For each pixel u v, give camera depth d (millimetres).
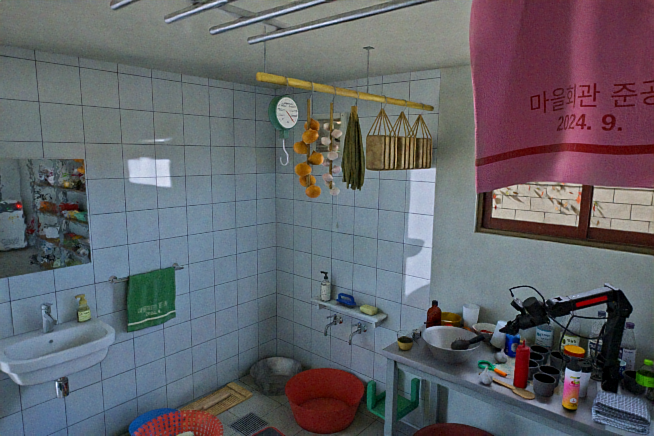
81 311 2344
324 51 2068
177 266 2810
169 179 2741
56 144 2239
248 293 3345
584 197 2093
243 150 3161
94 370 2511
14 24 1689
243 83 3072
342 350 3158
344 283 3077
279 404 3052
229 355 3267
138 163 2578
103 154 2421
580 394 1761
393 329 2840
